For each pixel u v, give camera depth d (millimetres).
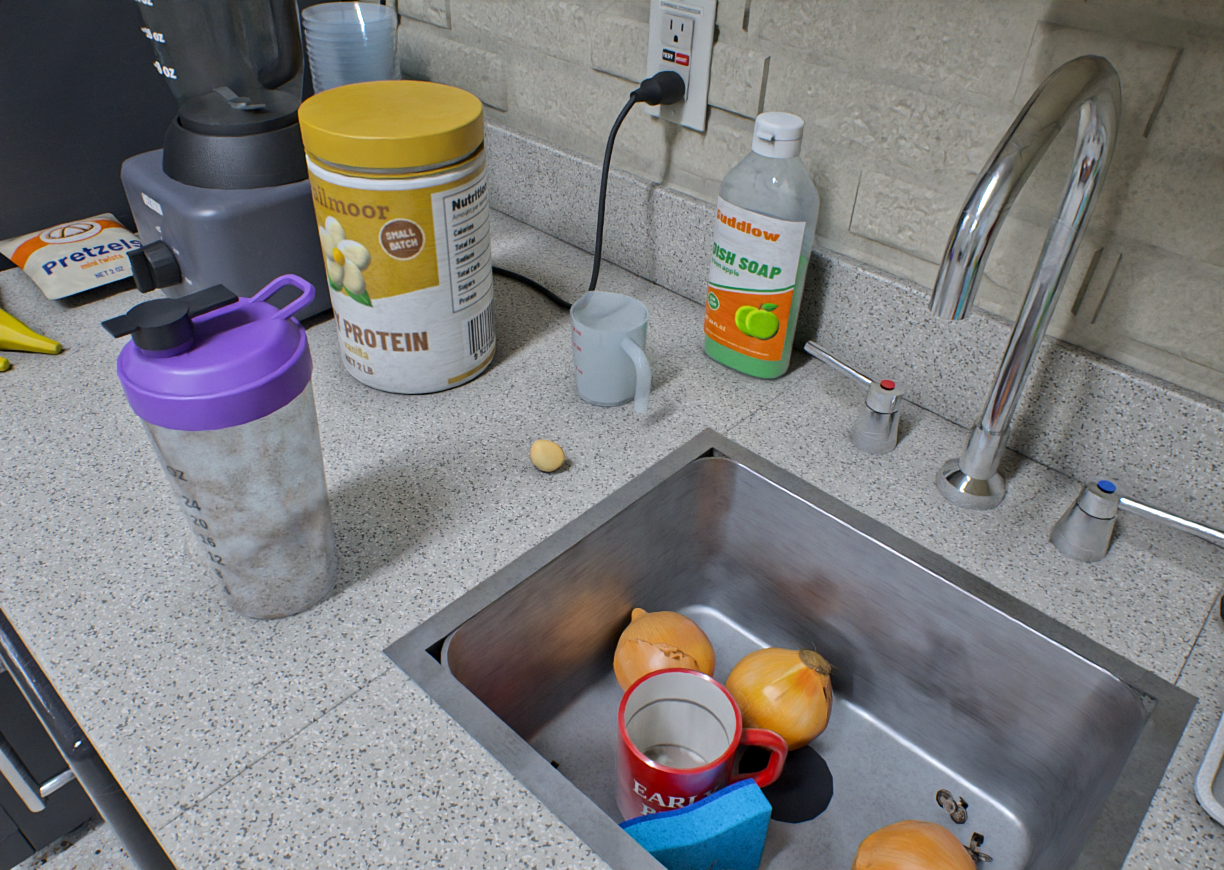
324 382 737
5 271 864
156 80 920
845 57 676
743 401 742
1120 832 447
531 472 657
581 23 843
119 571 560
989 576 591
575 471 660
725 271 730
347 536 595
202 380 420
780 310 721
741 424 716
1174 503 631
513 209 1003
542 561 583
